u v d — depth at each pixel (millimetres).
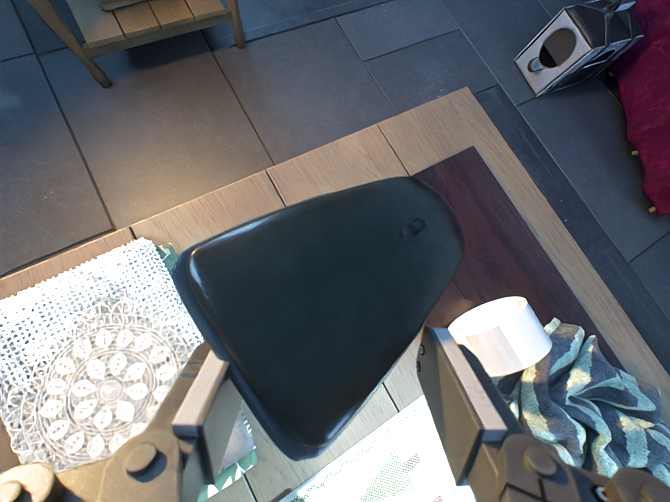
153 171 1121
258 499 295
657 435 324
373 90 1380
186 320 297
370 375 80
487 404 67
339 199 96
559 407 303
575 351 350
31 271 312
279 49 1351
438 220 106
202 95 1232
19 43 1158
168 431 56
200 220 353
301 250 84
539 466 52
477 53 1553
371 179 404
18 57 1148
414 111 445
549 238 428
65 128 1106
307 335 77
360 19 1474
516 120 1477
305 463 309
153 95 1196
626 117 1511
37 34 1179
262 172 381
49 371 263
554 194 1402
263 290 78
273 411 72
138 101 1180
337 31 1432
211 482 67
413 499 317
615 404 339
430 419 340
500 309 351
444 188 416
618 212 1439
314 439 72
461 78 1487
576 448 303
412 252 96
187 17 1089
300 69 1343
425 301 93
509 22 1646
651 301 1342
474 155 438
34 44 1167
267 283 79
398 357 85
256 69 1305
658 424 351
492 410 65
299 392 74
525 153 1435
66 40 962
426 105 451
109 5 1020
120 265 295
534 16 1693
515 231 418
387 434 329
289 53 1354
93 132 1120
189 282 77
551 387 357
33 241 997
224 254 80
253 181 376
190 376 74
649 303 1338
